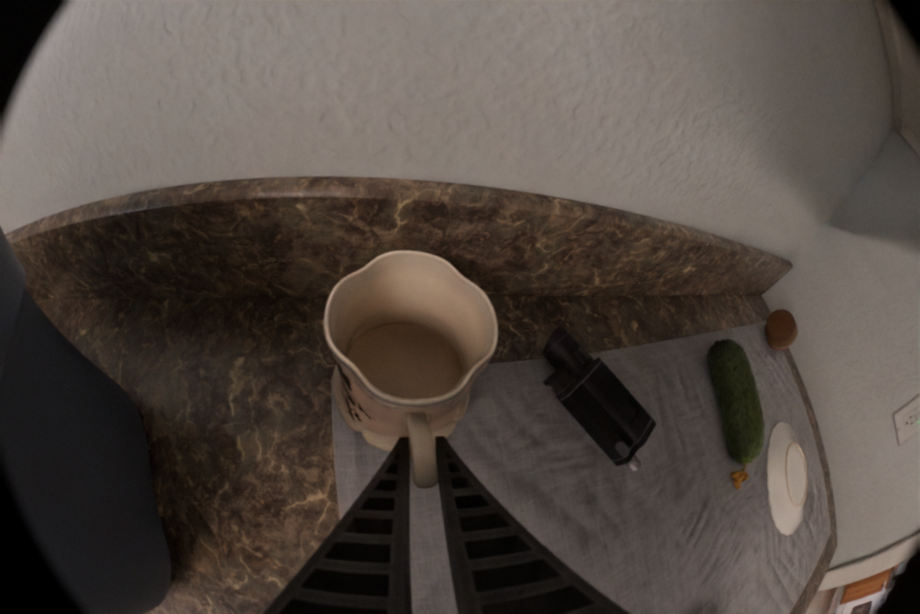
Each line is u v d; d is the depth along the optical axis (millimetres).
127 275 129
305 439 155
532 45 112
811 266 347
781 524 170
